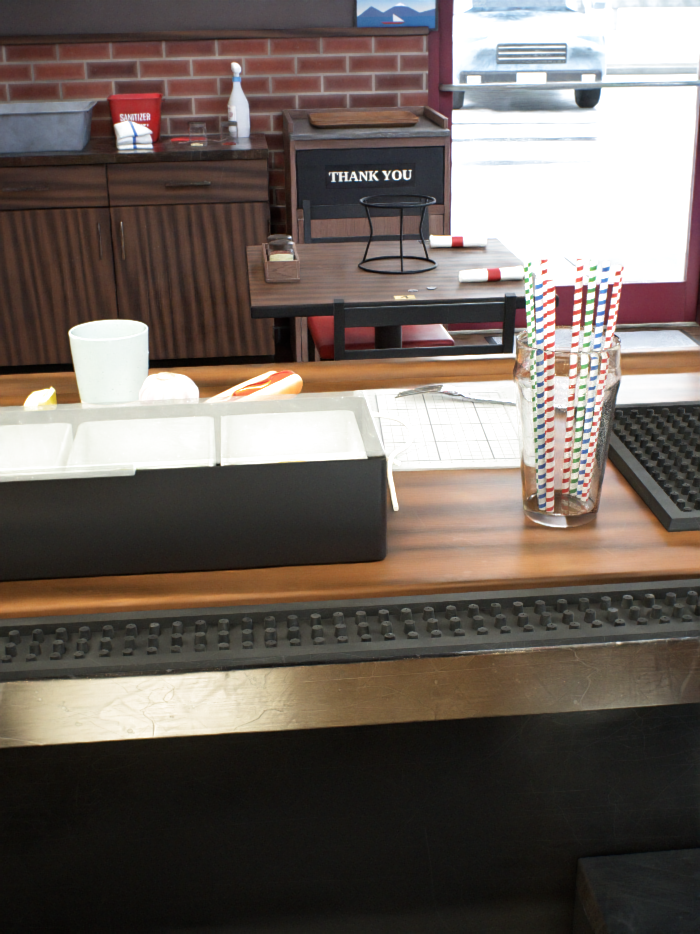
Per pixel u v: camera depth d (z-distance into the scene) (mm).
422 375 1436
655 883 1036
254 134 5182
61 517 945
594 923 1022
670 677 870
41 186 4725
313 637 892
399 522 1055
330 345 3783
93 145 4932
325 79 5188
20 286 4850
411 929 1085
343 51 5156
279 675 840
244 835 1034
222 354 5022
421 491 1118
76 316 4912
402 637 894
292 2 5083
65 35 5020
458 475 1152
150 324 4951
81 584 955
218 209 4819
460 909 1082
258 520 961
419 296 3159
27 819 1009
